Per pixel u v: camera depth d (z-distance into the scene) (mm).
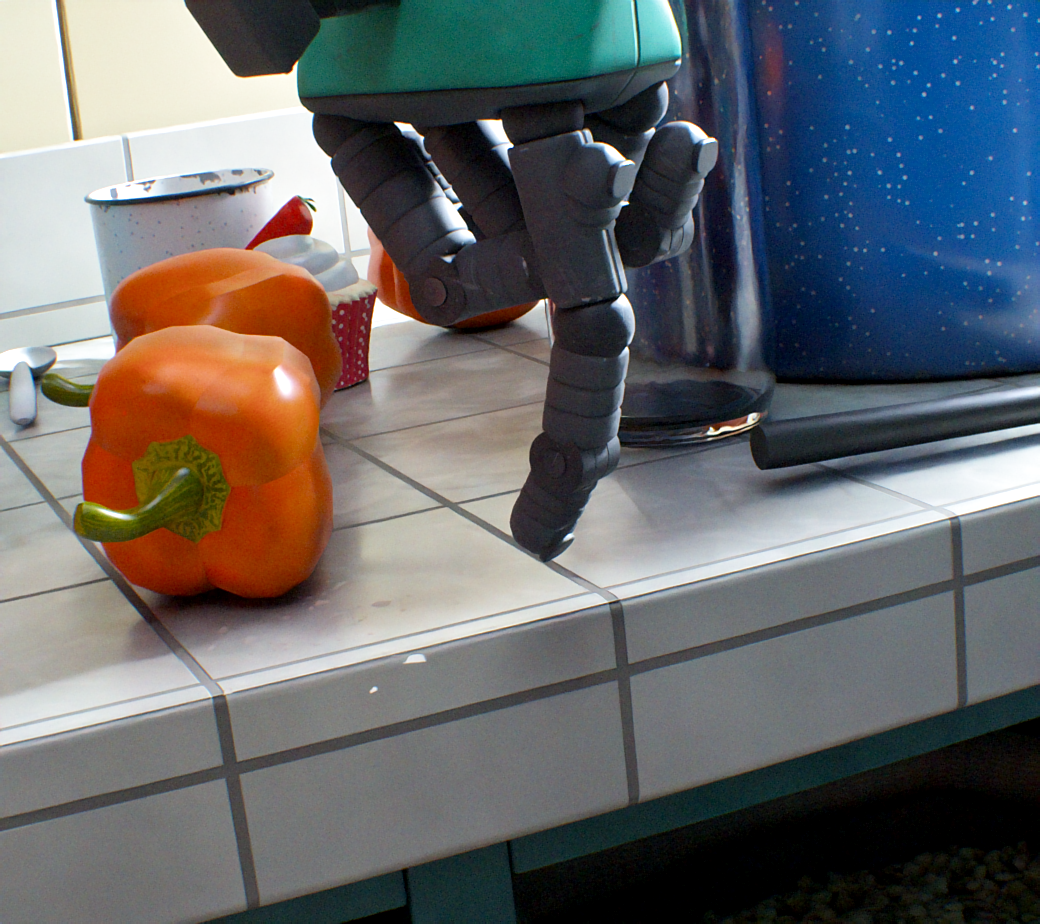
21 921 493
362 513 652
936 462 639
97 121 1026
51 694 516
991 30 701
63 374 938
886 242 728
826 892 991
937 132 713
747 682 563
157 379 551
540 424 743
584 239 466
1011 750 1030
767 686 566
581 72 458
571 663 540
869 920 938
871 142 719
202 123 1021
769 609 561
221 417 551
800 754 577
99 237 898
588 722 545
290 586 566
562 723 542
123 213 880
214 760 505
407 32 468
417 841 532
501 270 480
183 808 504
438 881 567
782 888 1060
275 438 556
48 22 1005
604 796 552
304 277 726
